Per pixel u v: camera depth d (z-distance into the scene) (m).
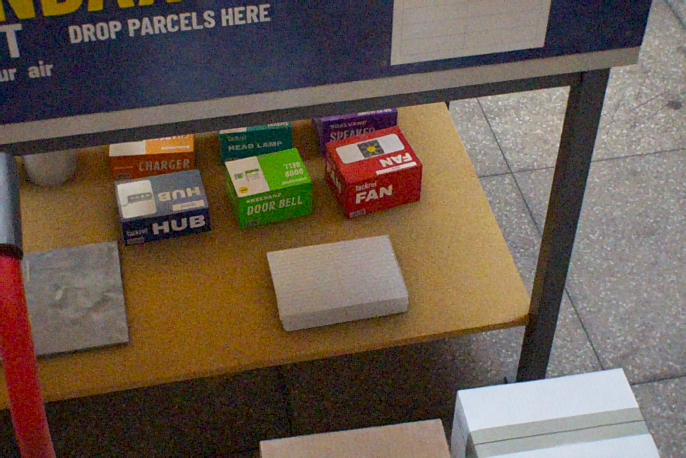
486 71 1.613
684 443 2.146
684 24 3.057
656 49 2.980
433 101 1.674
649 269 2.448
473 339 2.311
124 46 1.463
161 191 2.213
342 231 2.230
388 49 1.552
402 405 2.197
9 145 1.571
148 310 2.087
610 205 2.580
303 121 2.454
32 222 2.236
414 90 1.609
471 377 2.245
